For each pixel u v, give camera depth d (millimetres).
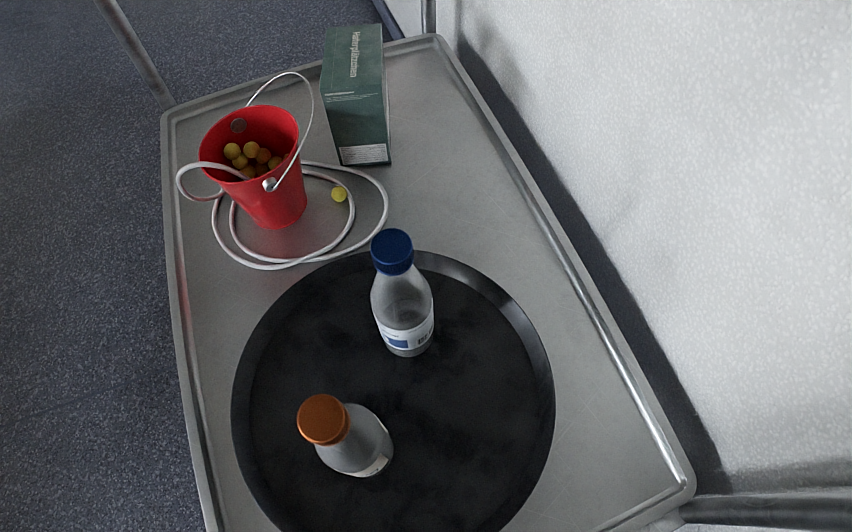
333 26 1227
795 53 239
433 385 470
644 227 457
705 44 301
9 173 987
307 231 557
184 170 454
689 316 429
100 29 1263
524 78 595
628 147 437
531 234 559
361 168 603
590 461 440
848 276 253
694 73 322
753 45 264
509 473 431
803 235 277
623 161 454
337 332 495
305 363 478
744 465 403
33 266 865
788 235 289
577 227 600
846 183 237
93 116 1076
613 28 391
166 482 684
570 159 557
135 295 839
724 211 343
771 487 372
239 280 526
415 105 658
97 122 1065
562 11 455
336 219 566
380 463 381
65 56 1202
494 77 687
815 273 276
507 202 580
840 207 245
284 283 525
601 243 553
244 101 665
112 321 812
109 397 744
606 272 564
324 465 431
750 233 323
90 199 948
